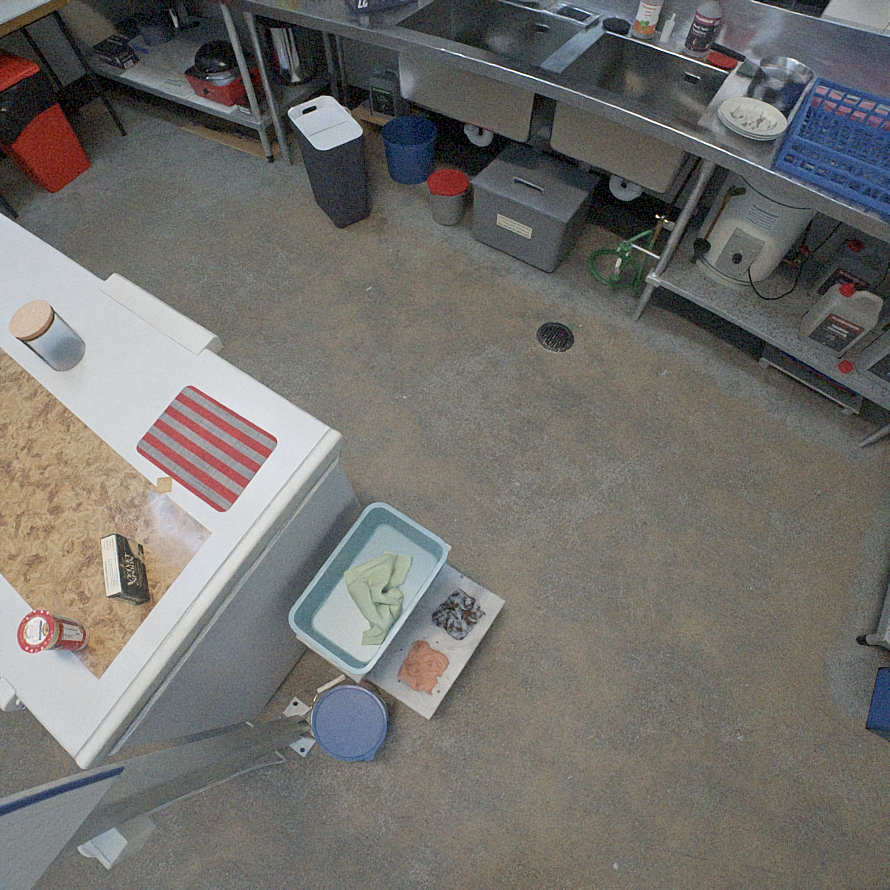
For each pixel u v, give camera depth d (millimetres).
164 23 2578
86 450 971
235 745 961
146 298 1134
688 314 2194
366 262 2331
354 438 1951
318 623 1190
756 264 1781
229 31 2016
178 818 1389
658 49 1614
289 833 1379
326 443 971
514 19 1805
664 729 1494
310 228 2439
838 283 1763
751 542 1751
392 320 2184
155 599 846
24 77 2225
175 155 2765
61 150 2559
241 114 2493
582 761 1464
